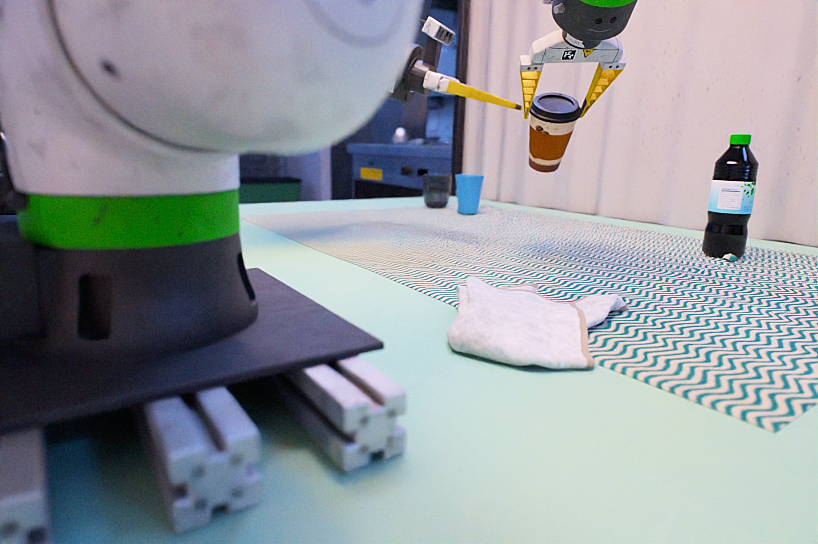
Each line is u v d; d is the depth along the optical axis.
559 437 0.332
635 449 0.321
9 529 0.203
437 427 0.340
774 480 0.294
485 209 1.529
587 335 0.495
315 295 0.628
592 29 0.670
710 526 0.257
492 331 0.452
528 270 0.780
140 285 0.319
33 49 0.248
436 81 0.871
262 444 0.316
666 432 0.341
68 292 0.313
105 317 0.326
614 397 0.388
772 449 0.325
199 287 0.340
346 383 0.307
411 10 0.205
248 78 0.176
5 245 0.295
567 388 0.401
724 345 0.496
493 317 0.466
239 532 0.245
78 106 0.254
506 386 0.401
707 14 1.176
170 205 0.321
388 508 0.263
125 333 0.314
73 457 0.299
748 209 0.866
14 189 0.311
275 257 0.828
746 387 0.408
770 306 0.627
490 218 1.338
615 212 1.424
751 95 1.129
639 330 0.531
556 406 0.372
